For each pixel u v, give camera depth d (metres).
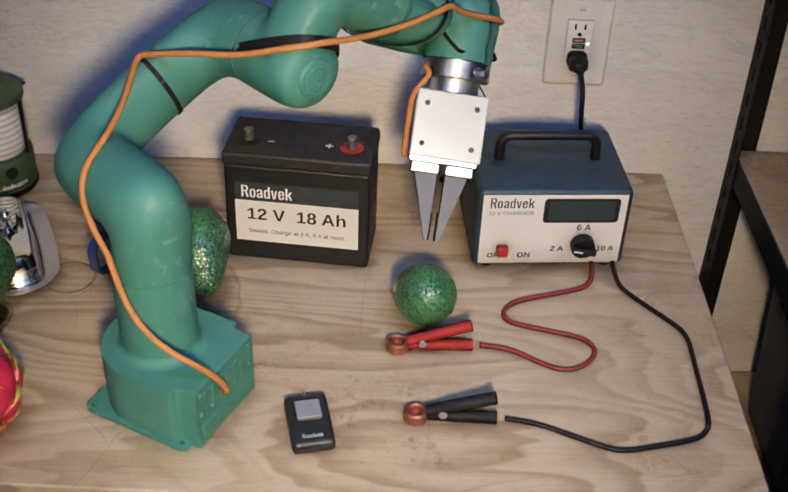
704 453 1.129
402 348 1.228
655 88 1.487
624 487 1.089
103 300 1.289
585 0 1.405
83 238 1.386
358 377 1.202
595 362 1.237
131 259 1.010
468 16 1.166
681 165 1.562
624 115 1.513
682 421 1.166
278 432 1.131
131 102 1.073
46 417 1.131
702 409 1.182
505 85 1.486
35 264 1.296
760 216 1.416
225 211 1.446
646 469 1.109
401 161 1.560
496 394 1.139
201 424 1.094
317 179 1.287
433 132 1.204
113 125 1.028
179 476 1.076
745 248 1.652
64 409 1.142
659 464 1.115
